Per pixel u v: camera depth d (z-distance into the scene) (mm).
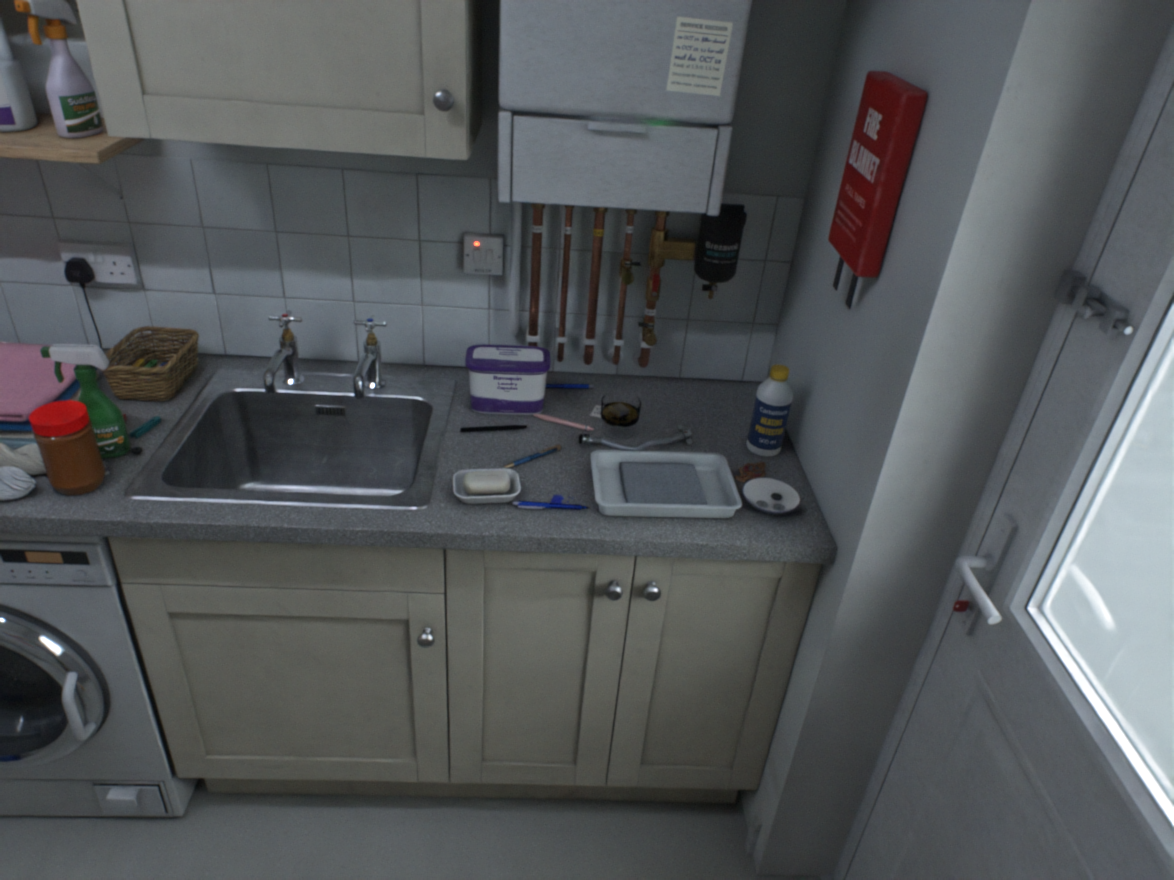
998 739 1277
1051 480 1176
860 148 1377
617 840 1970
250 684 1726
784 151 1741
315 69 1368
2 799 1881
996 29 1052
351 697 1754
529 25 1334
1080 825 1087
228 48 1349
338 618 1634
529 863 1909
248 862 1870
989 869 1282
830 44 1636
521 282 1876
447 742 1825
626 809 2039
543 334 1945
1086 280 1122
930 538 1407
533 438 1744
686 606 1637
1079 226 1125
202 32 1337
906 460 1321
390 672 1717
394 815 1986
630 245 1784
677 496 1569
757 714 1798
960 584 1410
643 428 1807
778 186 1780
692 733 1839
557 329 1927
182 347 1789
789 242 1840
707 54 1362
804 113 1702
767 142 1731
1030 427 1232
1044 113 1047
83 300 1878
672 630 1671
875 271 1365
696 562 1567
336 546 1528
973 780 1337
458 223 1801
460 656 1685
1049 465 1182
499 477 1549
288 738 1818
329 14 1326
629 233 1768
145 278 1853
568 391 1923
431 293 1885
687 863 1935
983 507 1349
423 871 1878
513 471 1598
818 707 1627
